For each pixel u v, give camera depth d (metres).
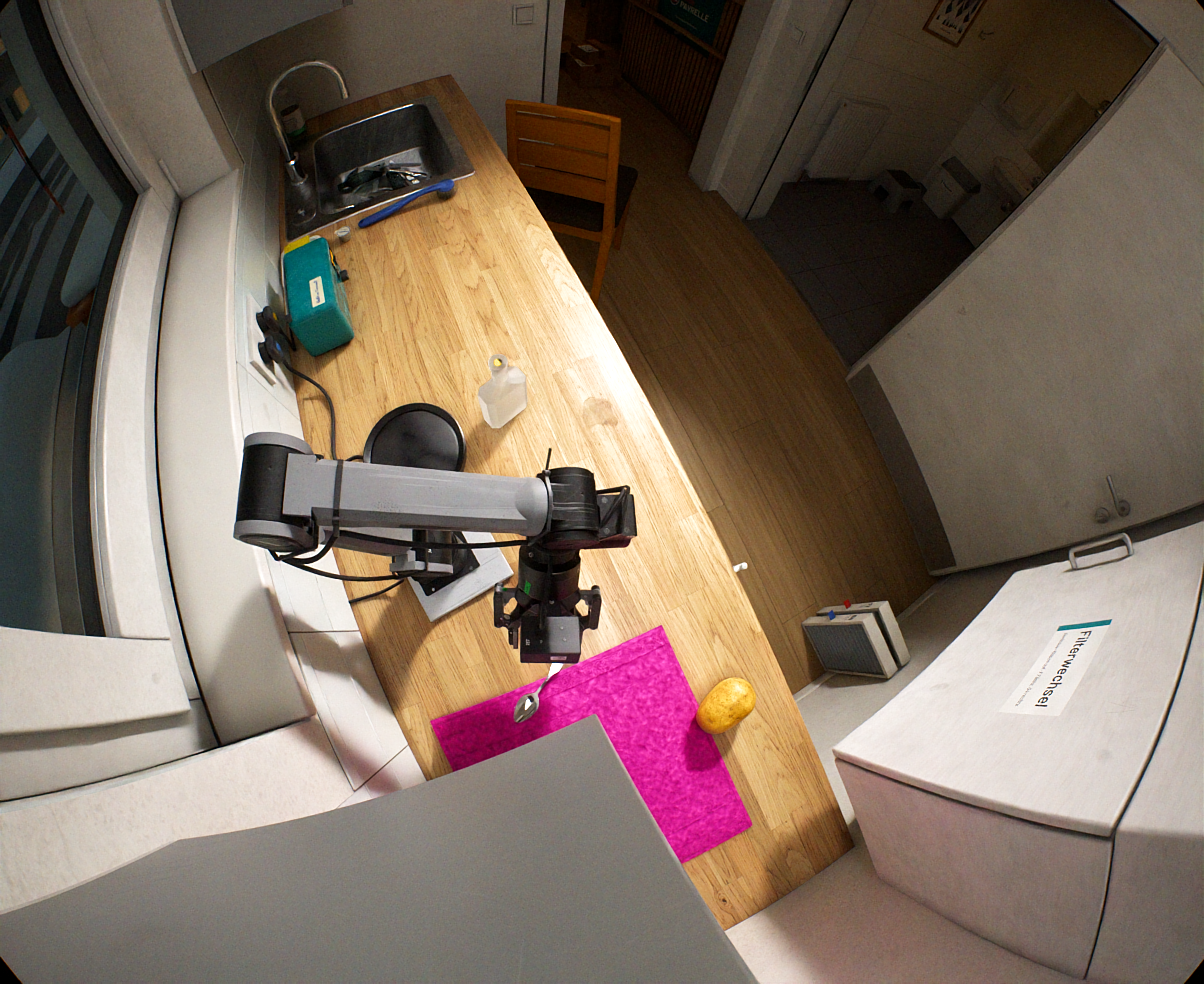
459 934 0.058
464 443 0.752
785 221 2.299
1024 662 0.440
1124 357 0.700
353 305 0.827
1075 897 0.138
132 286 0.383
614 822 0.091
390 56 0.957
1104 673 0.286
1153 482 0.678
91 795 0.101
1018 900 0.213
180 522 0.417
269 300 0.721
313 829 0.144
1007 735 0.344
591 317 0.875
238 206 0.584
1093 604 0.407
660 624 0.730
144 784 0.149
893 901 0.444
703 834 0.630
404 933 0.060
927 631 1.403
